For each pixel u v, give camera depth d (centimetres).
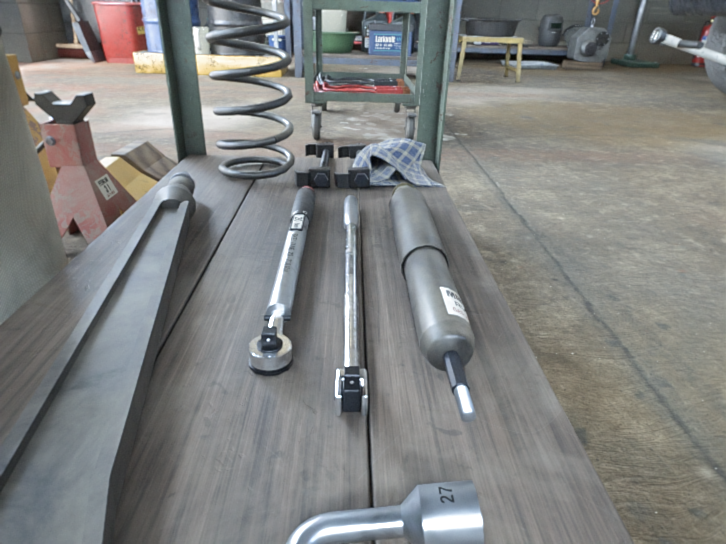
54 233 77.4
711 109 292.9
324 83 208.4
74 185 95.1
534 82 383.7
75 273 62.2
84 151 94.8
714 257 111.0
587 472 37.6
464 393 39.8
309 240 73.2
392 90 205.0
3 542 28.0
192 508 33.9
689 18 551.5
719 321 87.5
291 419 41.4
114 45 402.4
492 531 33.1
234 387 44.6
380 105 272.0
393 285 62.0
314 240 73.2
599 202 141.4
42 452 33.4
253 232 75.1
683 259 109.6
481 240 115.4
